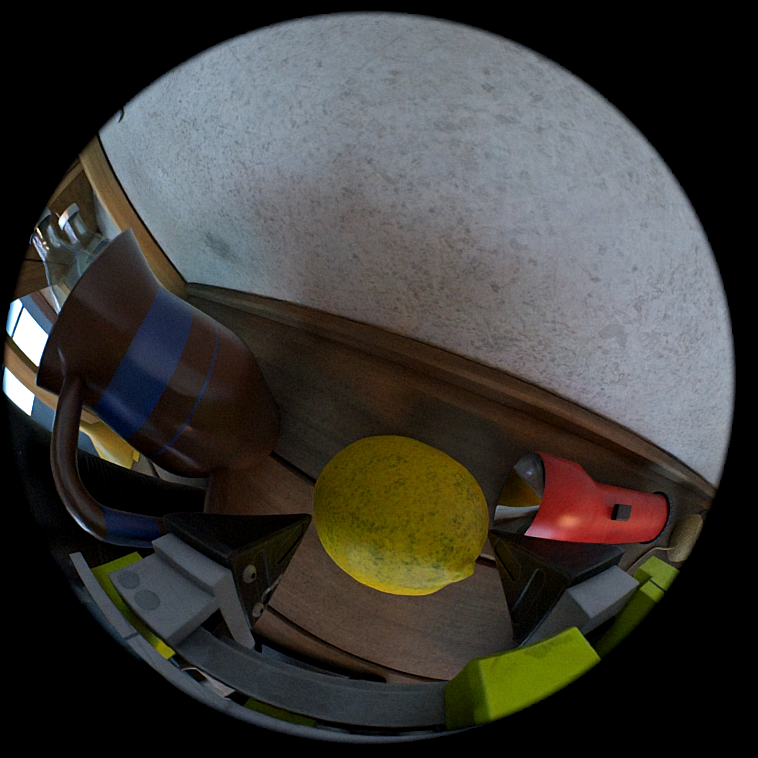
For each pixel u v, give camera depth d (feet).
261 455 0.496
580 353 0.314
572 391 0.399
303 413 0.594
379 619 0.319
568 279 0.232
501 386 0.464
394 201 0.285
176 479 0.552
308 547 0.429
